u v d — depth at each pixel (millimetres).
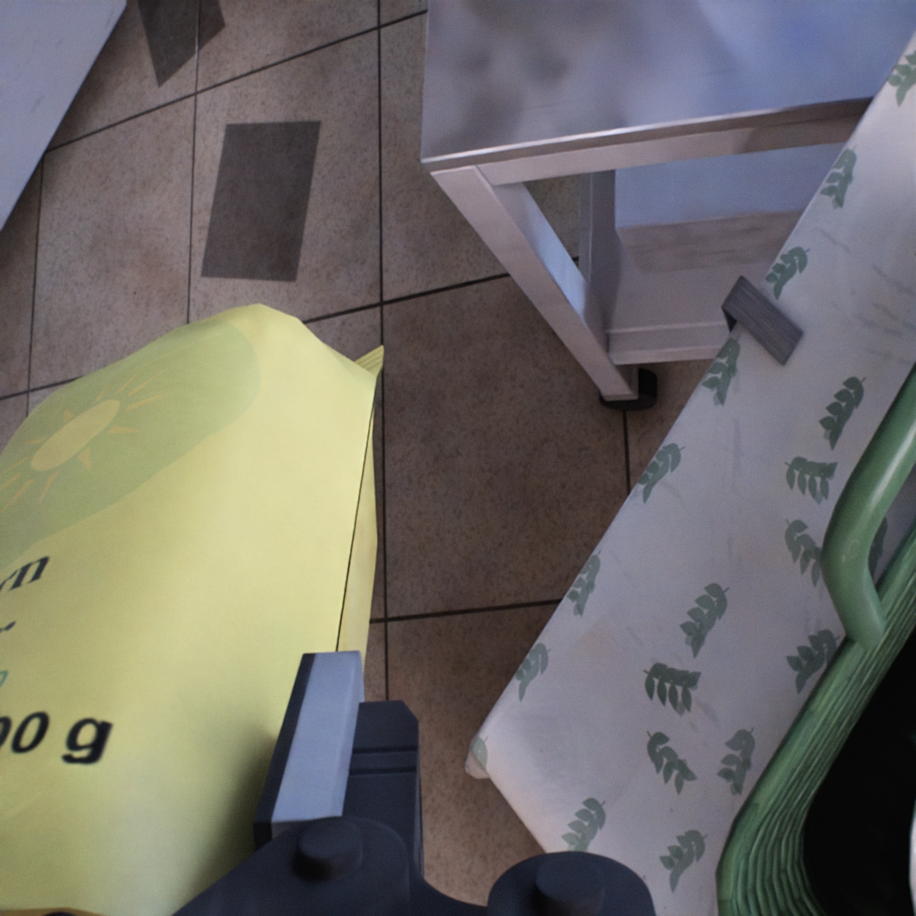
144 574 126
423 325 1376
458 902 82
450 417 1339
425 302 1380
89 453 162
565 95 669
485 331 1339
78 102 1708
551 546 1259
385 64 1467
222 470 149
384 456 1370
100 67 1700
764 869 309
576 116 663
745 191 902
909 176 431
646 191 939
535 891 72
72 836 96
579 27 672
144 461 154
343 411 194
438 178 725
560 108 669
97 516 144
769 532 432
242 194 1532
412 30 1458
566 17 677
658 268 1018
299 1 1549
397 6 1475
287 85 1531
